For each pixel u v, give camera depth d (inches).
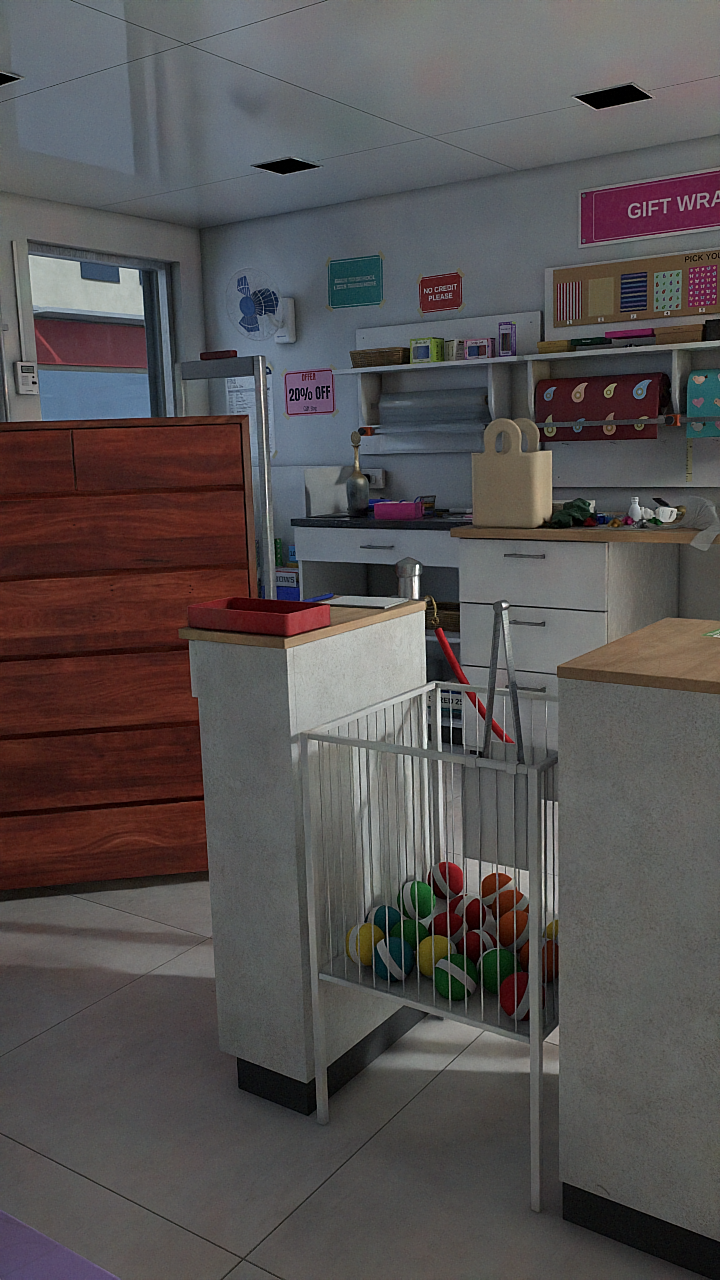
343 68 122.17
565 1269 65.02
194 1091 84.08
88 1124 80.46
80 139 146.96
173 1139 78.39
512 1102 81.33
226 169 166.03
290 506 209.01
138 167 162.99
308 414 203.98
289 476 207.97
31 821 117.41
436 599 193.19
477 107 138.66
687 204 159.18
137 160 158.92
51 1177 74.77
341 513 191.20
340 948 82.06
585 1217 68.14
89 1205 71.89
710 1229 63.20
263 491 142.94
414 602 87.93
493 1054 87.67
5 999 99.09
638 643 68.28
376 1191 72.28
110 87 125.92
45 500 112.12
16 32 108.22
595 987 64.89
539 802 65.20
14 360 179.28
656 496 169.17
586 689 62.08
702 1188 63.06
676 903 61.10
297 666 75.25
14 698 114.93
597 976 64.69
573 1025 66.18
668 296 162.16
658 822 60.92
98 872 119.57
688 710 58.89
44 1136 79.24
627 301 165.74
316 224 196.25
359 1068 85.73
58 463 111.72
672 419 156.21
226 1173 74.56
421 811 87.90
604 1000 64.69
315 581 188.17
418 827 90.10
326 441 202.75
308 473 188.10
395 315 190.11
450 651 96.55
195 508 114.77
